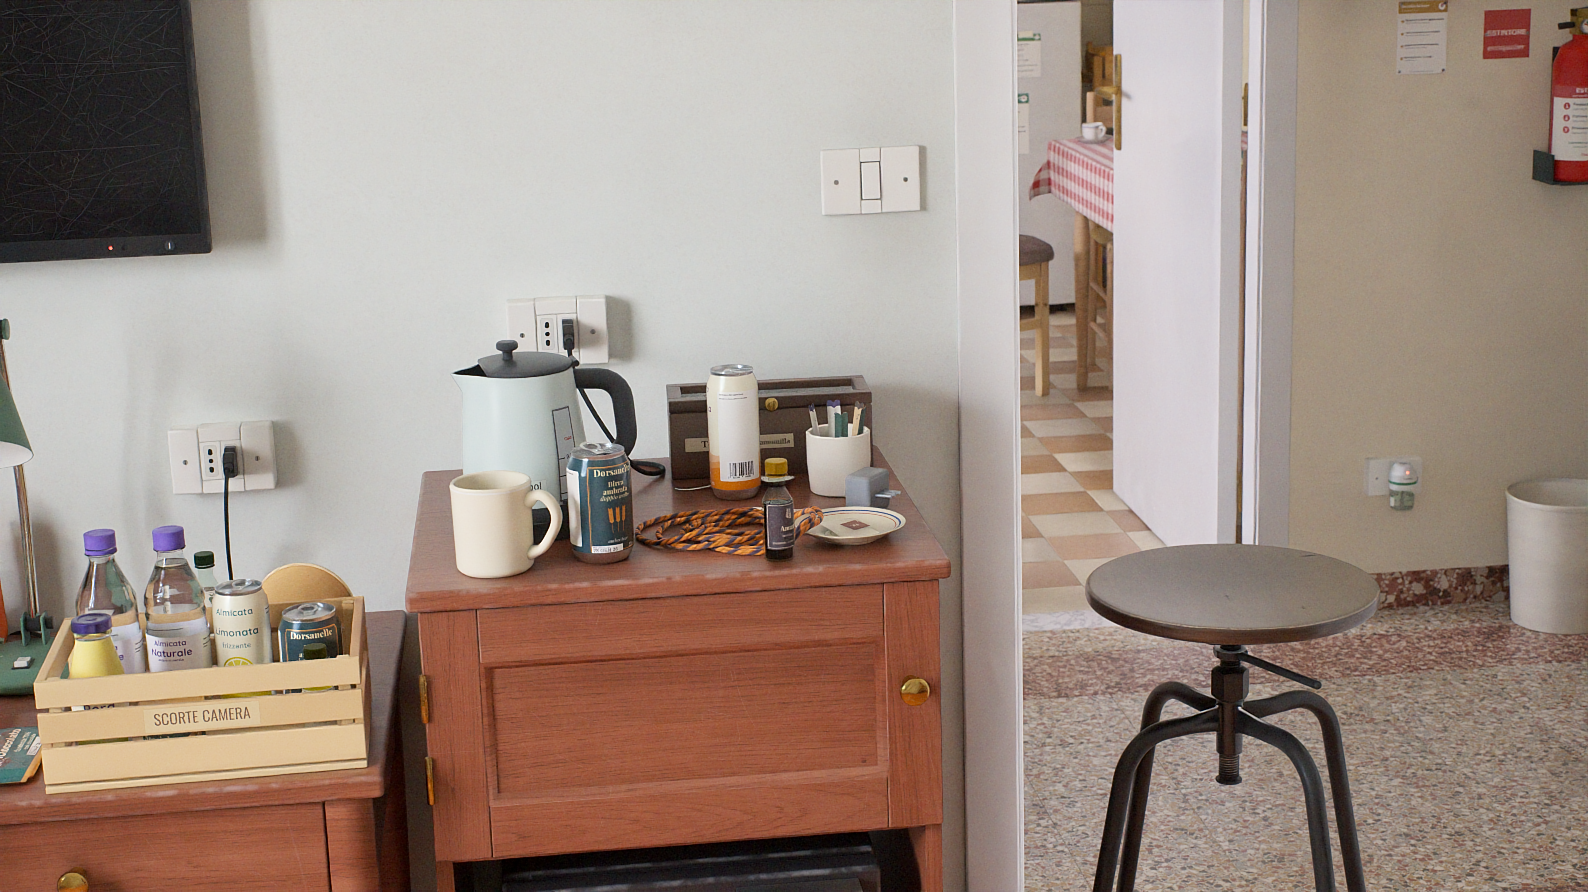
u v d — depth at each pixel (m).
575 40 2.754
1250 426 5.046
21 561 2.819
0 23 2.607
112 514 2.819
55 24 2.614
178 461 2.781
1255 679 4.731
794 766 2.462
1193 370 5.311
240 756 2.340
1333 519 5.087
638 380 2.856
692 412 2.736
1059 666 4.843
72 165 2.651
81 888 2.314
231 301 2.777
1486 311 5.018
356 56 2.729
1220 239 5.048
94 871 2.344
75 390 2.779
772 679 2.437
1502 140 4.935
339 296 2.790
